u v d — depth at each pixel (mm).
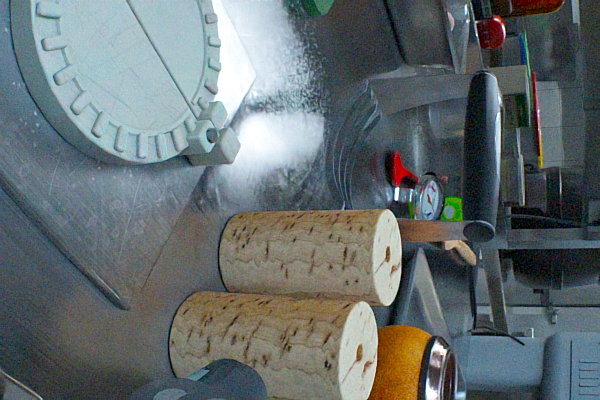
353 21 449
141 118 188
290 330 205
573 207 1281
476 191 327
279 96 325
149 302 217
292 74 341
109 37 173
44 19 148
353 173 435
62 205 169
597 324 4386
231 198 275
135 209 200
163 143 195
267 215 266
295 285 248
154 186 211
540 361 1089
